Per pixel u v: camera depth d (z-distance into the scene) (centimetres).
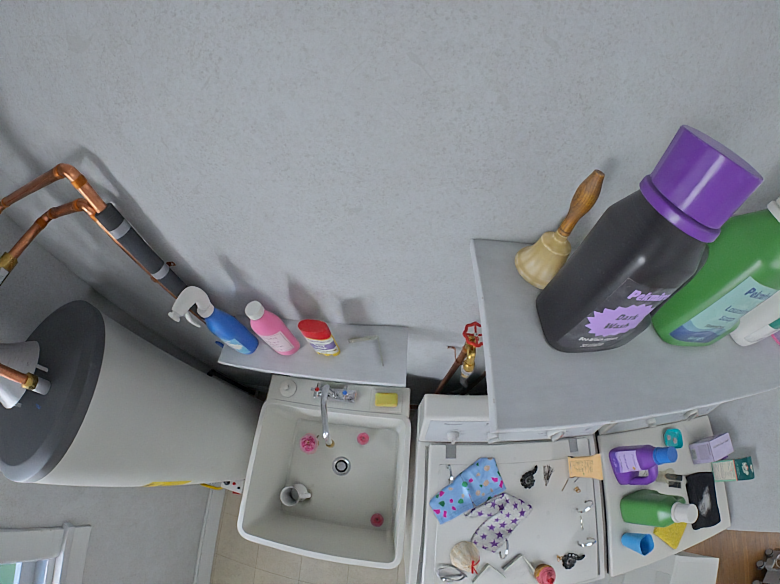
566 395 23.2
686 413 62.6
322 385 95.3
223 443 75.5
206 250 44.1
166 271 44.4
